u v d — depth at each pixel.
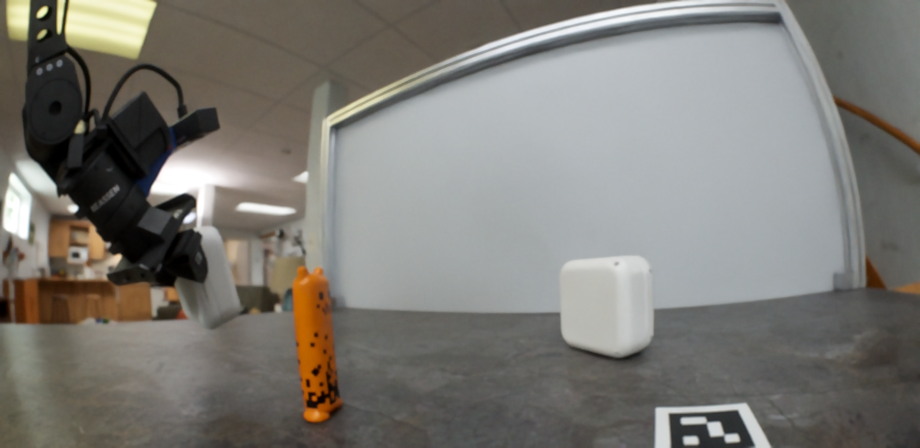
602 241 0.602
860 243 0.256
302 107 2.323
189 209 0.232
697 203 0.500
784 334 0.216
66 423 0.076
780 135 0.388
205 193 3.677
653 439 0.129
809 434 0.070
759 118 0.413
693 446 0.110
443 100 0.816
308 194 2.020
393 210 0.889
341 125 1.025
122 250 0.183
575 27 0.587
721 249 0.472
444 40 1.709
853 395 0.067
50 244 2.921
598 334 0.299
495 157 0.732
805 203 0.363
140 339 0.346
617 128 0.585
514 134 0.708
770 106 0.394
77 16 0.500
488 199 0.738
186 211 0.228
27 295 1.378
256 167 3.496
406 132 0.878
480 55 0.714
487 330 0.509
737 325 0.304
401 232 0.871
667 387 0.190
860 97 0.448
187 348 0.340
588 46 0.610
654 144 0.545
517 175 0.702
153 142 0.202
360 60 1.834
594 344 0.304
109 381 0.166
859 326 0.137
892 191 0.367
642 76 0.550
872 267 0.551
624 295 0.271
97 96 1.205
